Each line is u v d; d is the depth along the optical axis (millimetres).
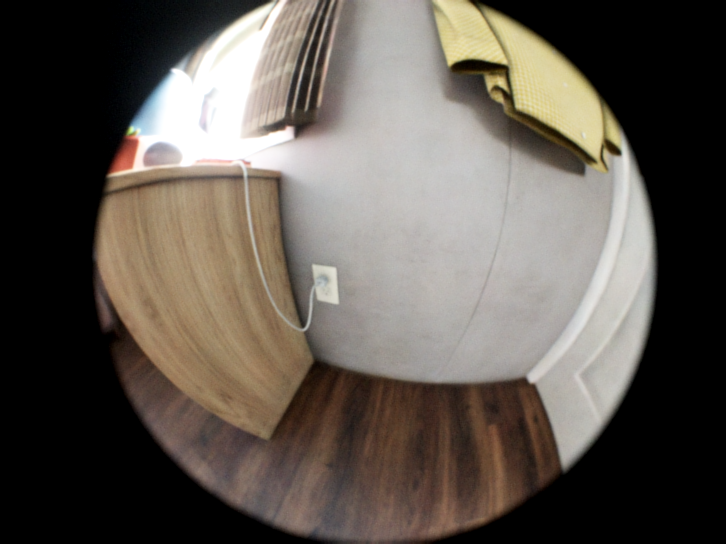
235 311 236
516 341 357
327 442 283
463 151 223
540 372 346
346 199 308
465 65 95
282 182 317
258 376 276
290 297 425
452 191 260
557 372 270
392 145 247
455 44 63
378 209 304
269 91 148
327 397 437
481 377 453
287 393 382
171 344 93
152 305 73
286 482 126
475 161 225
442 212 280
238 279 244
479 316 347
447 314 366
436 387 482
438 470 190
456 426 321
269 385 309
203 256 165
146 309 63
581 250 204
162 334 82
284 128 219
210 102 171
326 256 371
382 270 355
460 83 156
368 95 207
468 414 352
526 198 221
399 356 465
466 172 238
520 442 177
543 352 353
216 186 163
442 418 360
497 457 167
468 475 147
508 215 244
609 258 139
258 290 301
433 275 334
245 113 170
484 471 140
